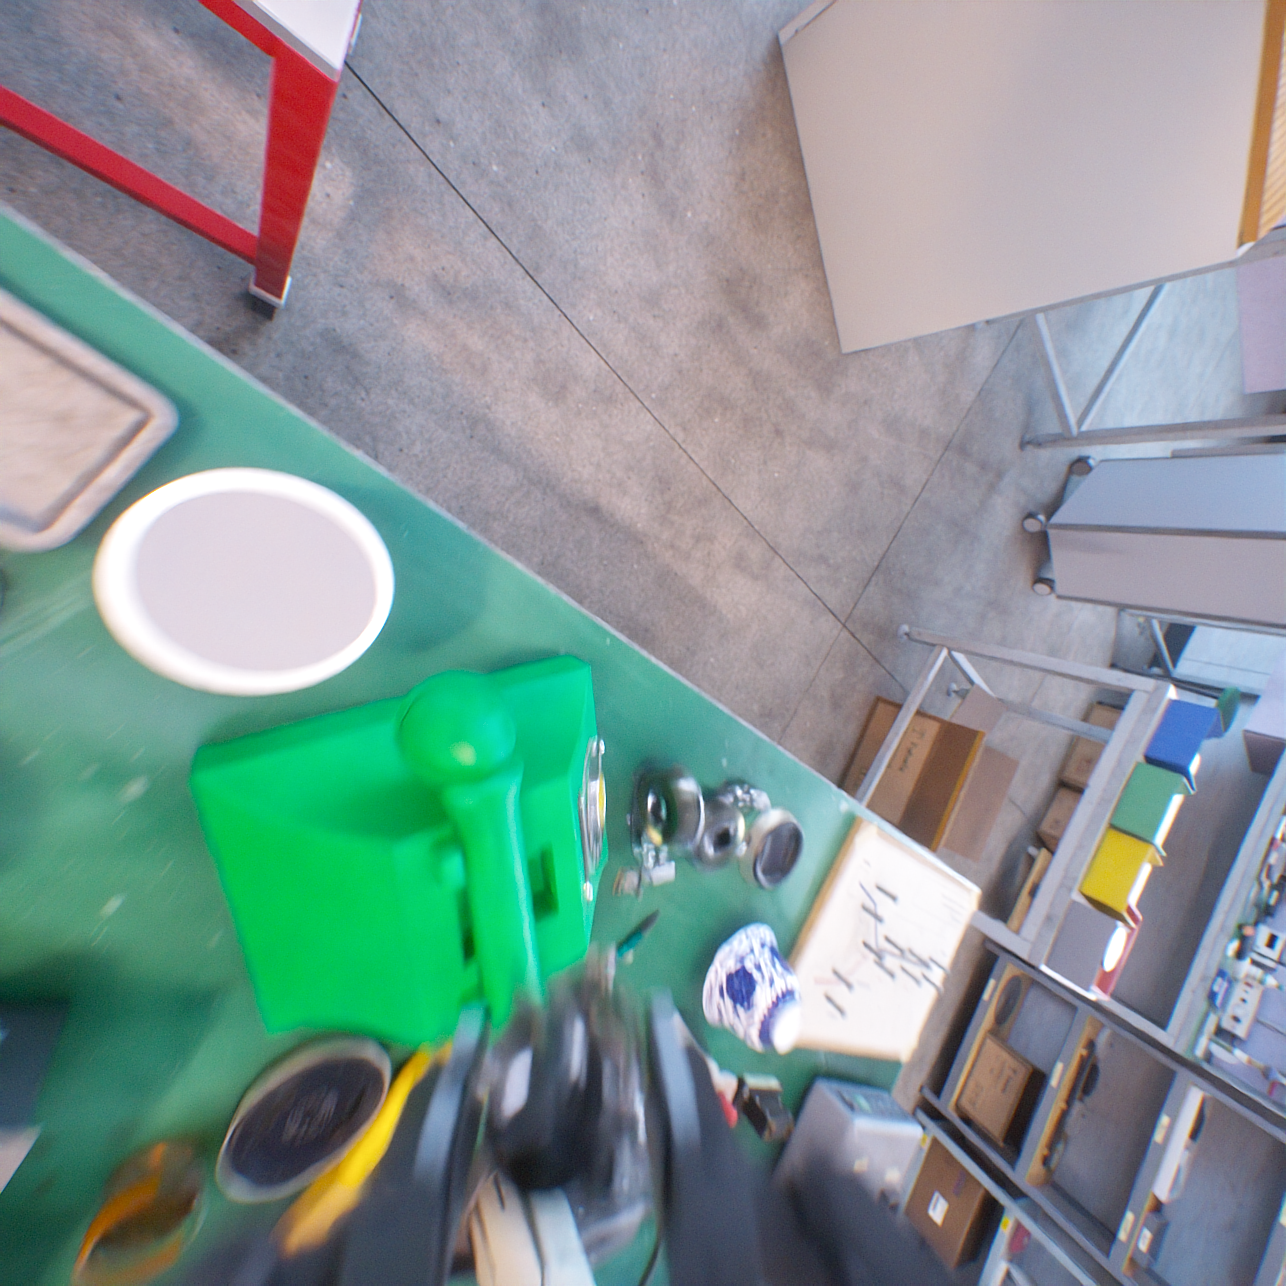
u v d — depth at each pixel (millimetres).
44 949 299
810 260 1466
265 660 241
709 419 1393
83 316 260
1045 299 1207
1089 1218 2775
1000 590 2425
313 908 286
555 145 1075
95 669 285
